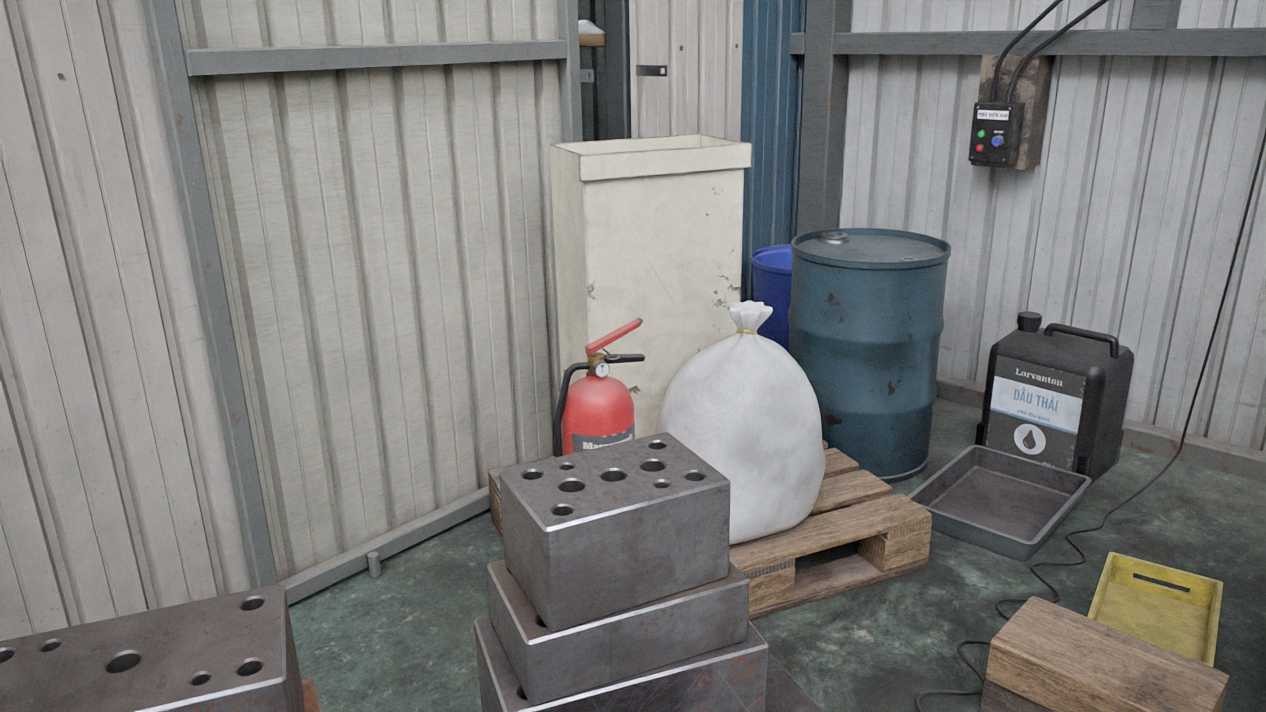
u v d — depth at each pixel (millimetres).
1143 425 2450
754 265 2661
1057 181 2461
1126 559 1820
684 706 492
